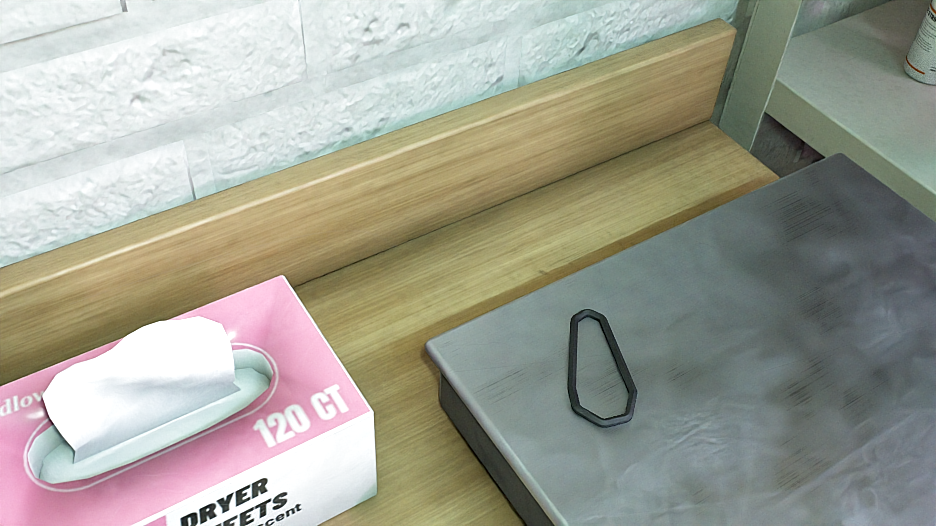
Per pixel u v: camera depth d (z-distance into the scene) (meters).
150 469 0.399
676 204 0.642
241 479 0.401
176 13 0.450
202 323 0.412
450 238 0.609
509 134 0.589
